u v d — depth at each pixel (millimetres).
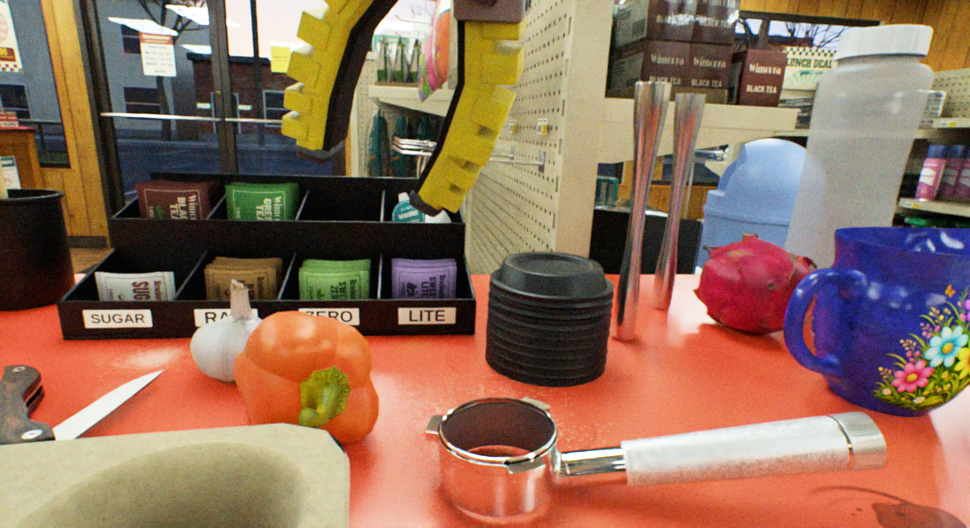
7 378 319
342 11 169
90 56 3763
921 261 318
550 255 433
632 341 468
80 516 189
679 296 606
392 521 242
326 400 263
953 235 377
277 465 210
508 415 295
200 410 327
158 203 519
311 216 597
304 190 591
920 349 325
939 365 325
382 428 317
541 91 828
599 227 880
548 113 790
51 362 381
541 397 363
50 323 451
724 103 730
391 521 242
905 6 4521
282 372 263
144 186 513
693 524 248
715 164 3031
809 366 357
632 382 390
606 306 382
